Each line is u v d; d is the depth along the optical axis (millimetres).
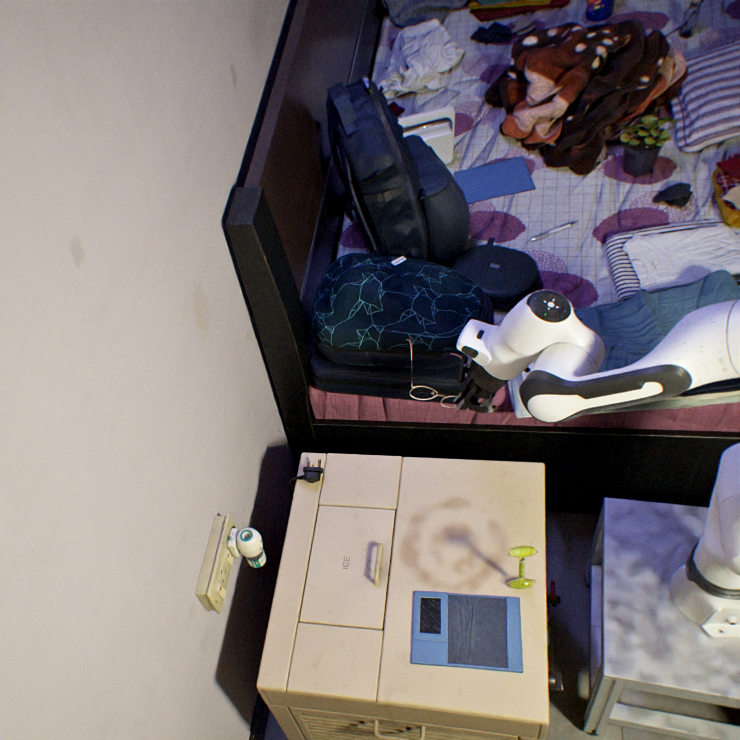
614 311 1898
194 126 1449
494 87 2508
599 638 1913
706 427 1888
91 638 1143
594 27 2441
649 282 1994
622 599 1700
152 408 1309
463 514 1674
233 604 1778
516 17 2777
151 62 1270
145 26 1247
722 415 1846
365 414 2050
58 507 1039
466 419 1999
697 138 2241
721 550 1488
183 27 1390
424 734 1553
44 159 984
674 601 1678
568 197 2253
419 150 2111
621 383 1249
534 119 2323
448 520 1672
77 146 1058
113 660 1214
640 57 2260
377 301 1777
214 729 1690
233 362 1708
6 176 912
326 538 1693
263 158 1686
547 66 2313
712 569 1521
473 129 2491
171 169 1354
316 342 1881
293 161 1858
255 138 1804
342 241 2305
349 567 1647
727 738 1761
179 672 1479
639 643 1645
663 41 2306
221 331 1625
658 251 2042
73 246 1052
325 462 1809
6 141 911
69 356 1050
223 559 1592
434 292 1799
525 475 1704
